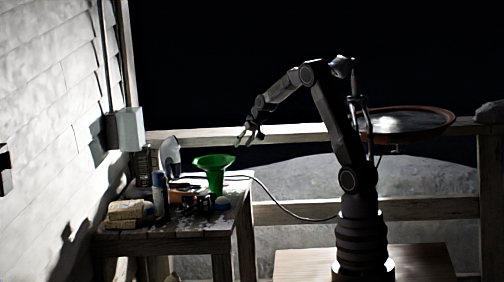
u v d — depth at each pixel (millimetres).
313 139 3938
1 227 2666
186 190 3744
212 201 3614
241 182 3858
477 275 4063
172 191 3625
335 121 3304
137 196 3670
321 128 3977
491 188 3941
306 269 3514
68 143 3278
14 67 2824
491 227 3979
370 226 3290
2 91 2716
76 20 3435
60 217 3174
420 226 4282
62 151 3211
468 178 4396
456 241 4244
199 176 3953
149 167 3864
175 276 3988
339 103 3337
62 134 3240
